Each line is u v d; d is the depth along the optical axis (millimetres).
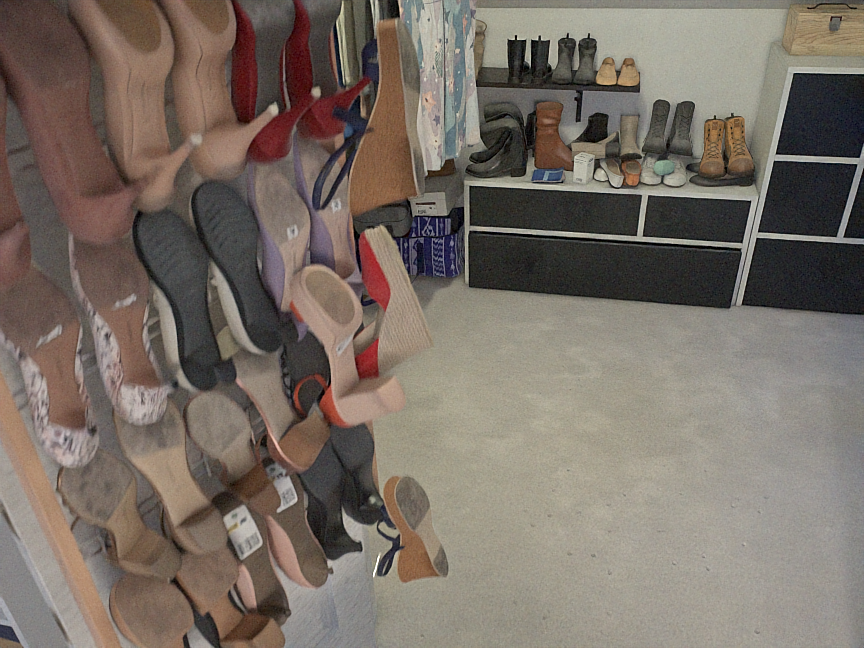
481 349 3044
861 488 2334
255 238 959
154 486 955
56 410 807
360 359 1139
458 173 3510
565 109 3356
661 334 3085
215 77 833
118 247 838
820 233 2993
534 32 3208
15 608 1581
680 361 2924
